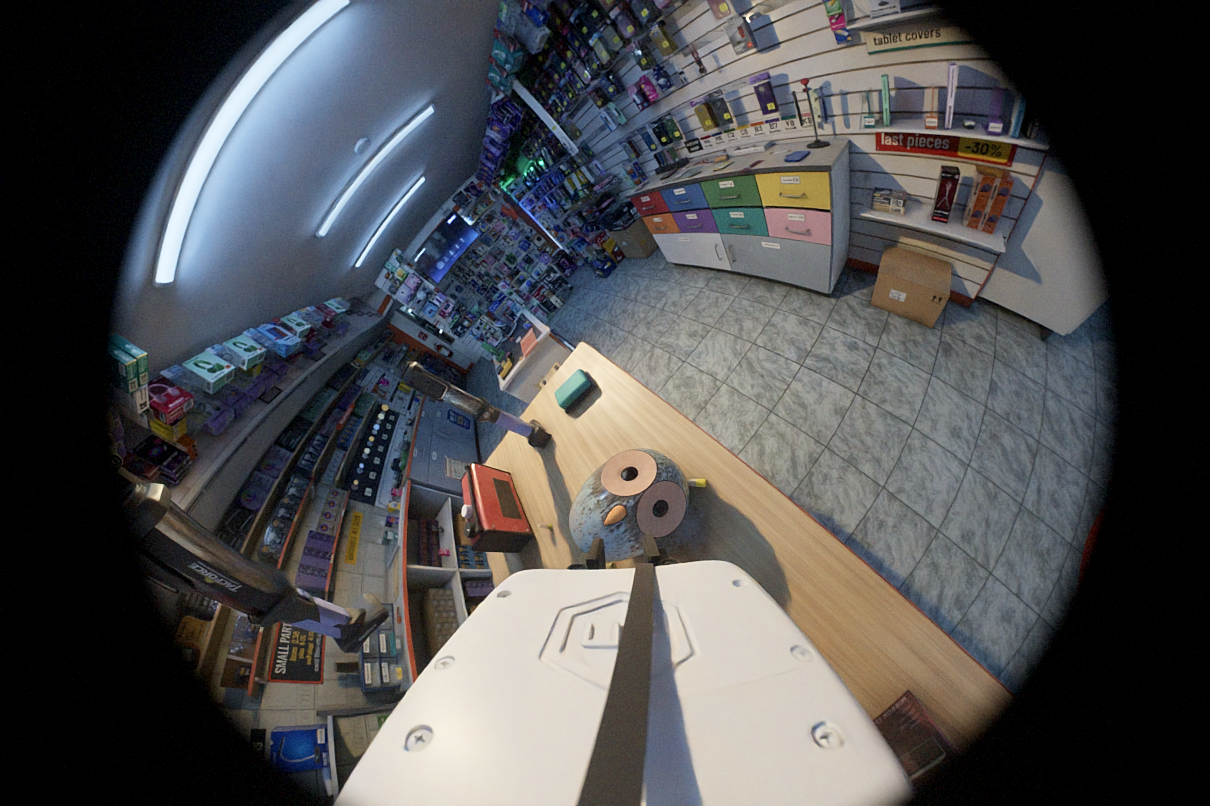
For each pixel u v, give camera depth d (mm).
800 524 204
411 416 2359
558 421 553
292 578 450
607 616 50
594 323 2451
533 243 4090
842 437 787
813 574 167
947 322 524
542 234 3845
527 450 574
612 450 423
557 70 787
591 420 490
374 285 2282
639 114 1058
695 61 525
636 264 2585
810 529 194
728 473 289
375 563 1030
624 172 1698
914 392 604
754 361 1238
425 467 1737
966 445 358
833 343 971
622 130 1279
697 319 1644
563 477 460
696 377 1431
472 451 2499
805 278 1066
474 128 1332
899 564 399
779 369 1124
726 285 1624
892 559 429
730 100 661
